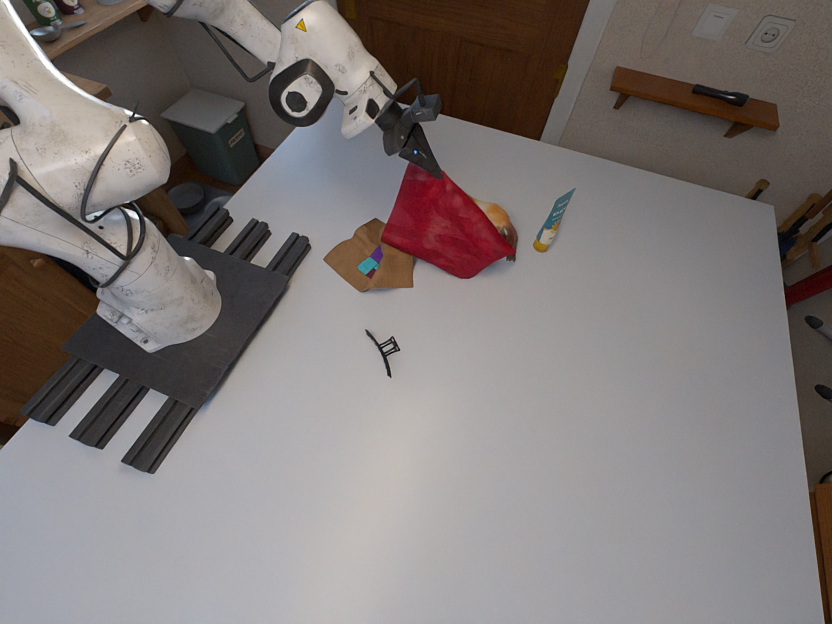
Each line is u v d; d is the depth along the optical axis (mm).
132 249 552
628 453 698
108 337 720
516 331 815
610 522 641
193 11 575
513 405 734
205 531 610
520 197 1019
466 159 1087
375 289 854
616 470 682
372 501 641
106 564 583
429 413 719
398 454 680
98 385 719
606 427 720
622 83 1255
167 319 672
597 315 844
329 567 593
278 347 774
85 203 455
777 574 613
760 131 1311
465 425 711
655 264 924
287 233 924
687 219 1005
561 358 788
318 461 669
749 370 792
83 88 1232
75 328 1459
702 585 602
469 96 1592
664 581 602
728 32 1142
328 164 1052
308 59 596
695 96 1235
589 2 1204
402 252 859
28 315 1292
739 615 584
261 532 612
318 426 699
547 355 790
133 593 567
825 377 1314
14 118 492
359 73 619
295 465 664
